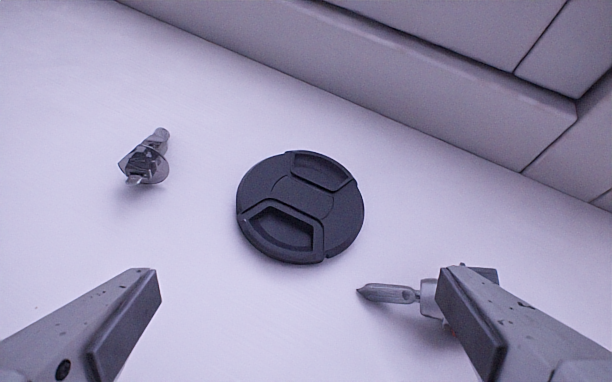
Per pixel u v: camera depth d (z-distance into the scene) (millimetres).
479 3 178
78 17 241
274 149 195
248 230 147
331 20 206
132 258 139
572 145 196
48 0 248
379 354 133
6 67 195
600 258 189
